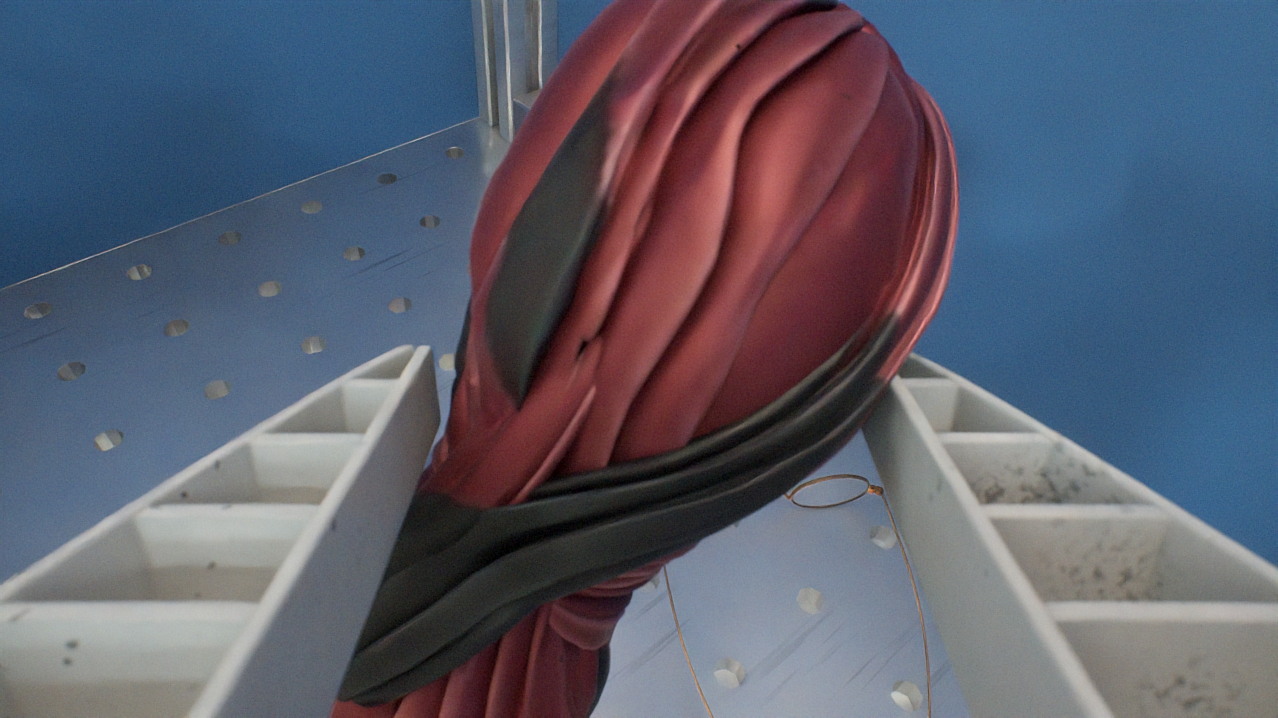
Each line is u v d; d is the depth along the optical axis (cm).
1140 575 9.3
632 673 34.3
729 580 37.4
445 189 54.3
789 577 37.8
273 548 9.2
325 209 52.0
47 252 45.9
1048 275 35.4
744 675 34.7
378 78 52.7
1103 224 32.7
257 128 49.5
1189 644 7.6
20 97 40.6
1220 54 27.2
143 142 45.7
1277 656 7.7
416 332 45.8
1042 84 32.0
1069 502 10.2
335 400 11.8
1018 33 31.9
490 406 11.1
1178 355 32.7
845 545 39.1
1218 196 29.1
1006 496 10.7
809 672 34.9
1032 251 35.5
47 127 42.2
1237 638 7.6
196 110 46.5
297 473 10.6
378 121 54.6
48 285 46.0
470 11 54.2
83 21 40.4
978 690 8.7
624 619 35.8
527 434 10.8
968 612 8.9
